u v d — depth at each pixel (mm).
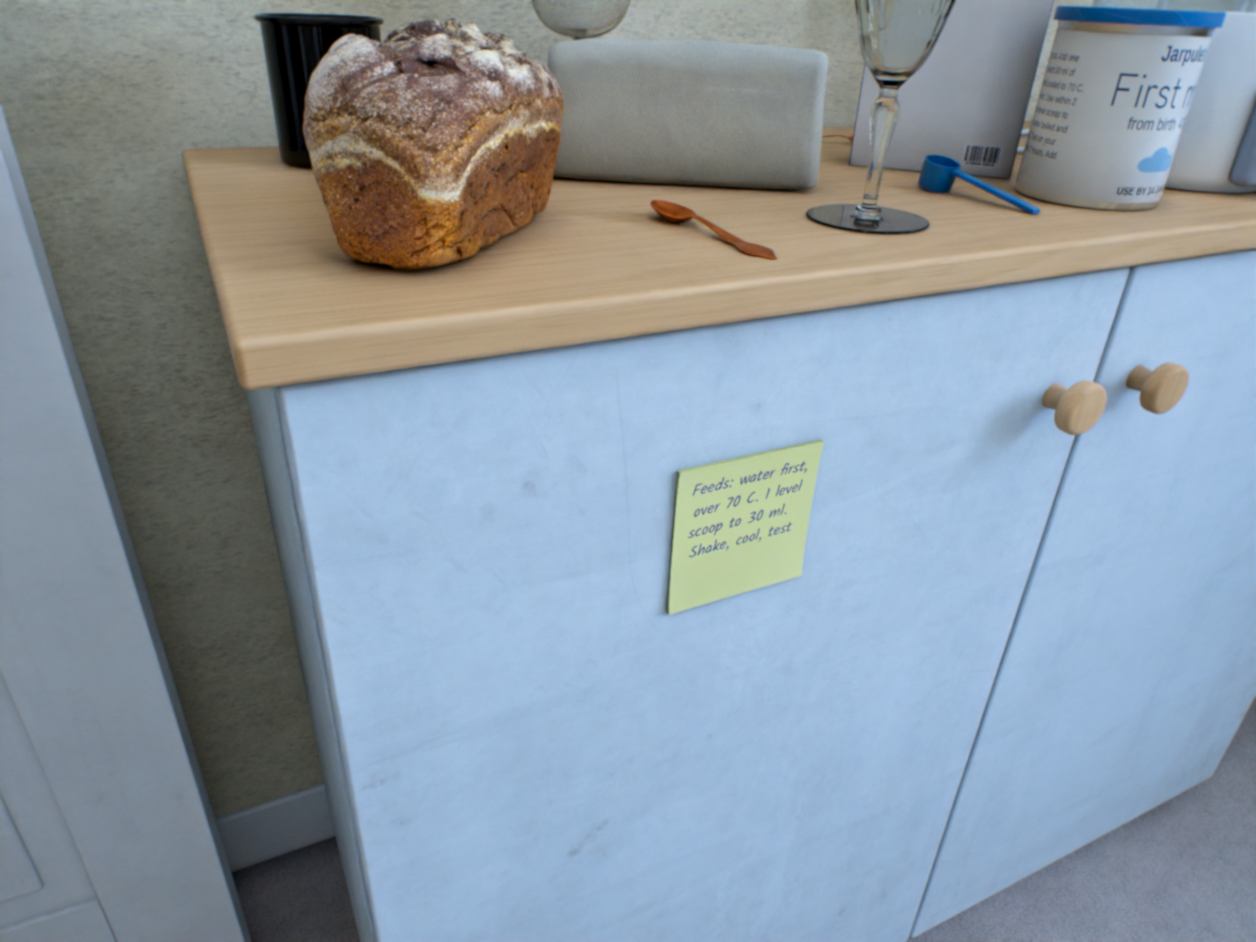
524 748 527
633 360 431
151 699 728
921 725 739
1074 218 581
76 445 609
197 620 904
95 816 759
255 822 1053
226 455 838
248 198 541
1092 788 992
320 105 378
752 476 504
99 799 752
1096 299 577
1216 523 817
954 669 720
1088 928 1052
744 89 586
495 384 402
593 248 468
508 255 450
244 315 356
